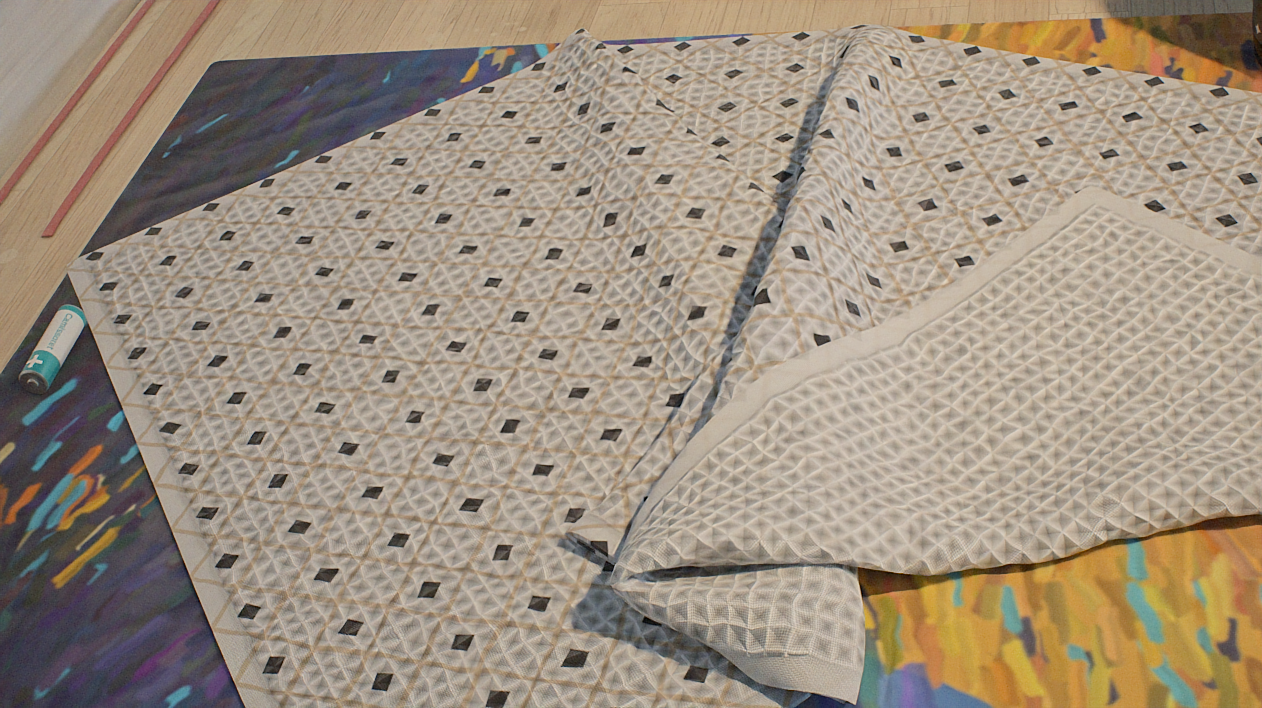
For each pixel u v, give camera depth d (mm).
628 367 733
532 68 939
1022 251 742
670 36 946
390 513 690
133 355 803
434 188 866
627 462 689
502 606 641
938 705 575
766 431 650
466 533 674
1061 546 605
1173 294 703
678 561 602
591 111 881
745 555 601
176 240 872
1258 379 657
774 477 629
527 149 878
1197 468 613
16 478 753
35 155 971
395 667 627
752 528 601
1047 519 611
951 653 590
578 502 676
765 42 917
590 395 724
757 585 597
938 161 807
